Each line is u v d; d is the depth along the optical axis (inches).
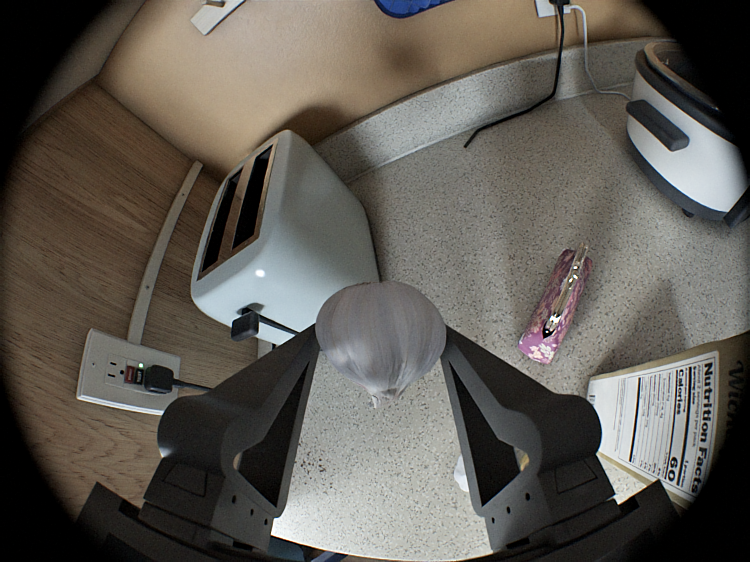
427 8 8.79
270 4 8.09
